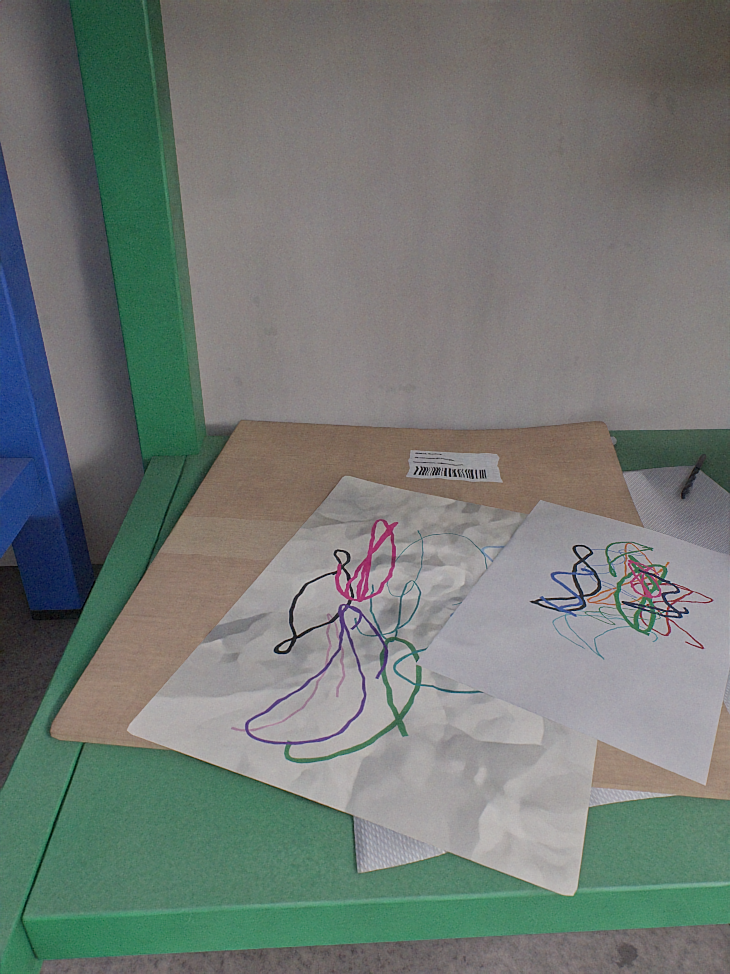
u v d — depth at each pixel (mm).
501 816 307
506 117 586
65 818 307
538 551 481
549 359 691
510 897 281
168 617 419
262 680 375
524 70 570
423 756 333
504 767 328
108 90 479
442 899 280
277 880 284
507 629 411
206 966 422
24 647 660
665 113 591
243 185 600
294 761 330
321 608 427
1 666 638
